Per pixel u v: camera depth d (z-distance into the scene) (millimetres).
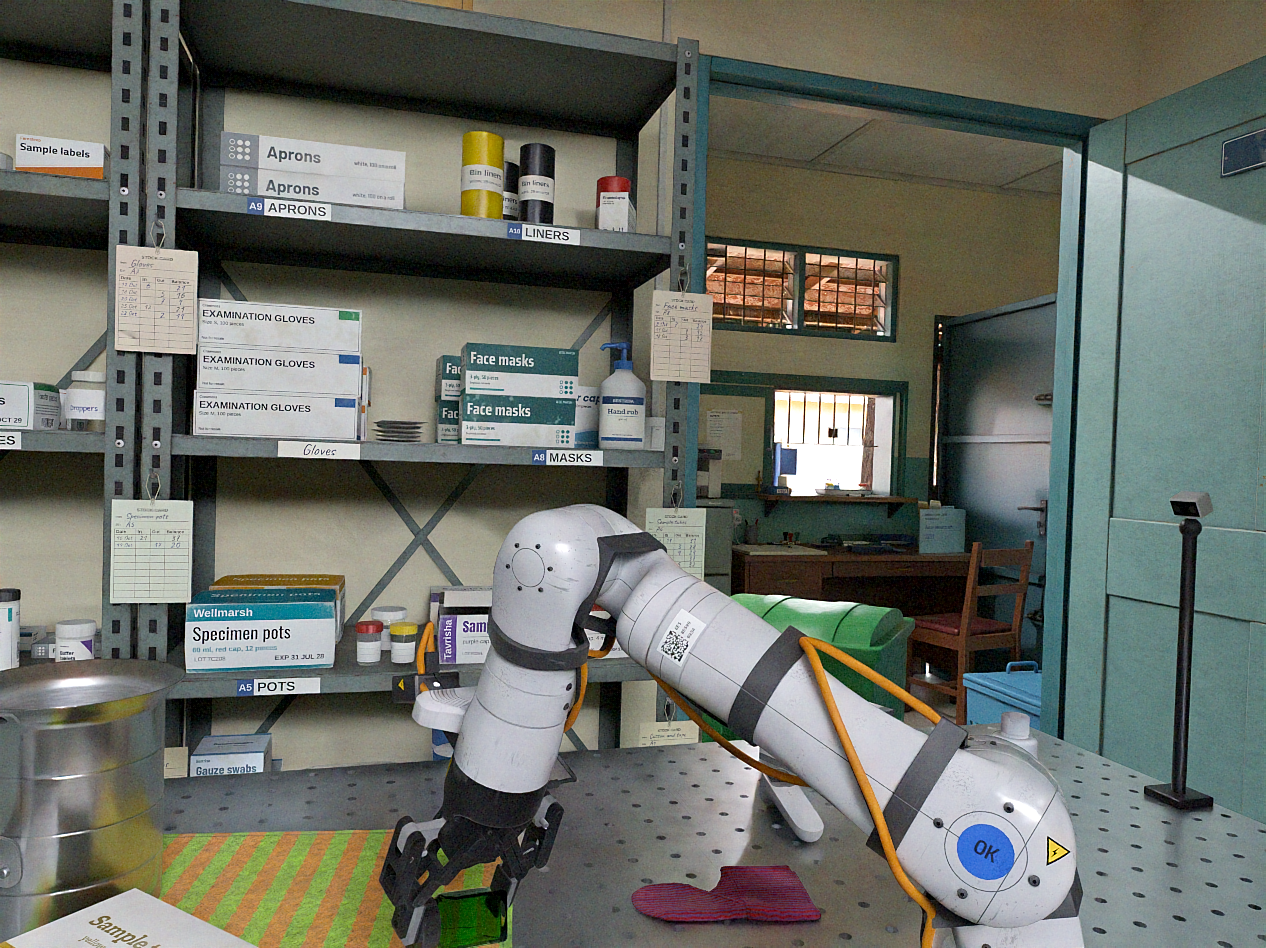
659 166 1931
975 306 5310
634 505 1951
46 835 793
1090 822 1172
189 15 1468
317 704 1786
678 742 1539
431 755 1747
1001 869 481
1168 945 873
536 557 595
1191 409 1949
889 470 5193
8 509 1632
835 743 525
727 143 4736
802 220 4993
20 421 1310
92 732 808
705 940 856
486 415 1481
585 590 606
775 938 863
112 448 1307
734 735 2437
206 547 1710
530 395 1499
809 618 2337
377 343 1796
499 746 642
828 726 529
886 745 514
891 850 501
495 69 1638
